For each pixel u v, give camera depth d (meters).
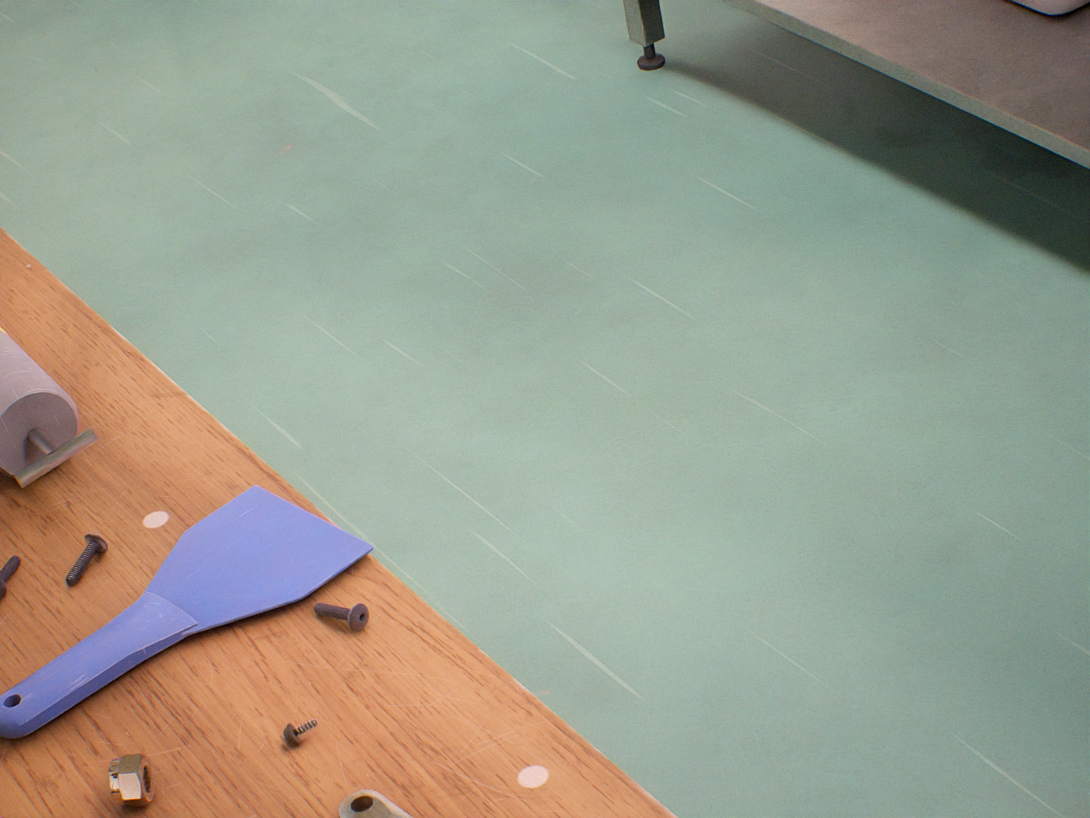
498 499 2.563
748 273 2.845
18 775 1.112
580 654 2.336
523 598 2.421
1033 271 2.750
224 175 3.268
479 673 1.121
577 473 2.578
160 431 1.333
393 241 3.043
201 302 3.001
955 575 2.337
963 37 2.826
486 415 2.695
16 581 1.239
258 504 1.253
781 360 2.687
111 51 3.673
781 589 2.365
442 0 3.613
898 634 2.281
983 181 2.931
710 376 2.685
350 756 1.088
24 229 3.243
